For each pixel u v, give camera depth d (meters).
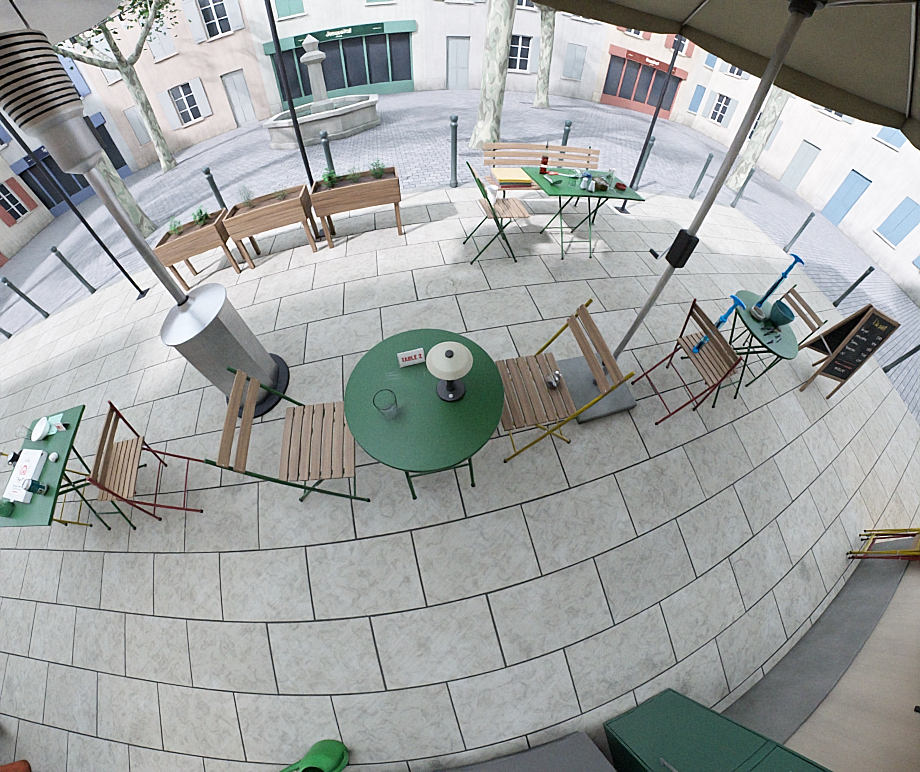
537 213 3.190
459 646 1.159
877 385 2.131
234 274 2.560
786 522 1.397
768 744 0.373
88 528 1.144
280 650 1.054
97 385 1.786
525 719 0.944
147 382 1.843
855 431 1.768
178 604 1.064
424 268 2.552
